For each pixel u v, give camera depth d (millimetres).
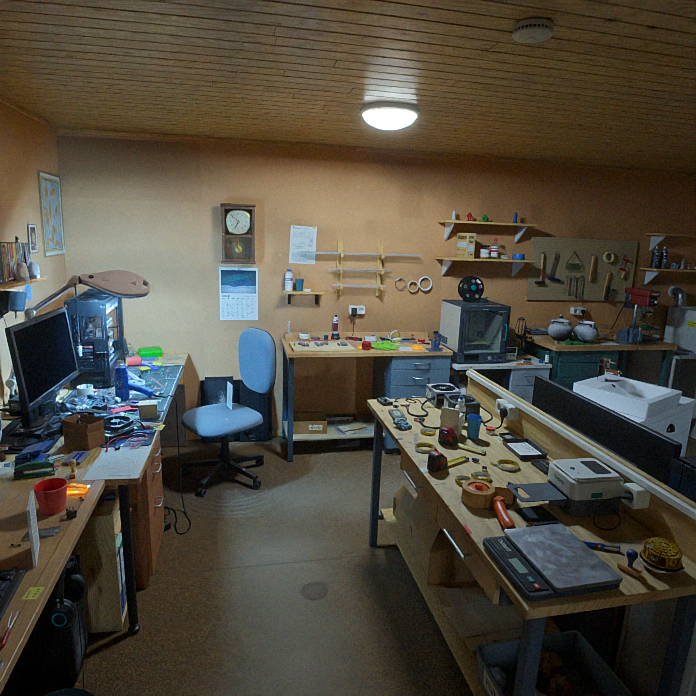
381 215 4277
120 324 3656
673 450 1764
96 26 1767
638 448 1923
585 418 2225
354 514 3269
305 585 2587
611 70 2033
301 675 2049
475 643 1934
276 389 4410
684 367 4844
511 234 4547
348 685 2010
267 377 3603
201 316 4154
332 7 1571
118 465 2169
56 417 2570
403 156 4211
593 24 1609
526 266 4641
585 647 1820
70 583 1737
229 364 4282
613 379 3313
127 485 2088
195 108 2968
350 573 2693
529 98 2503
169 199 3920
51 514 1776
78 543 2117
